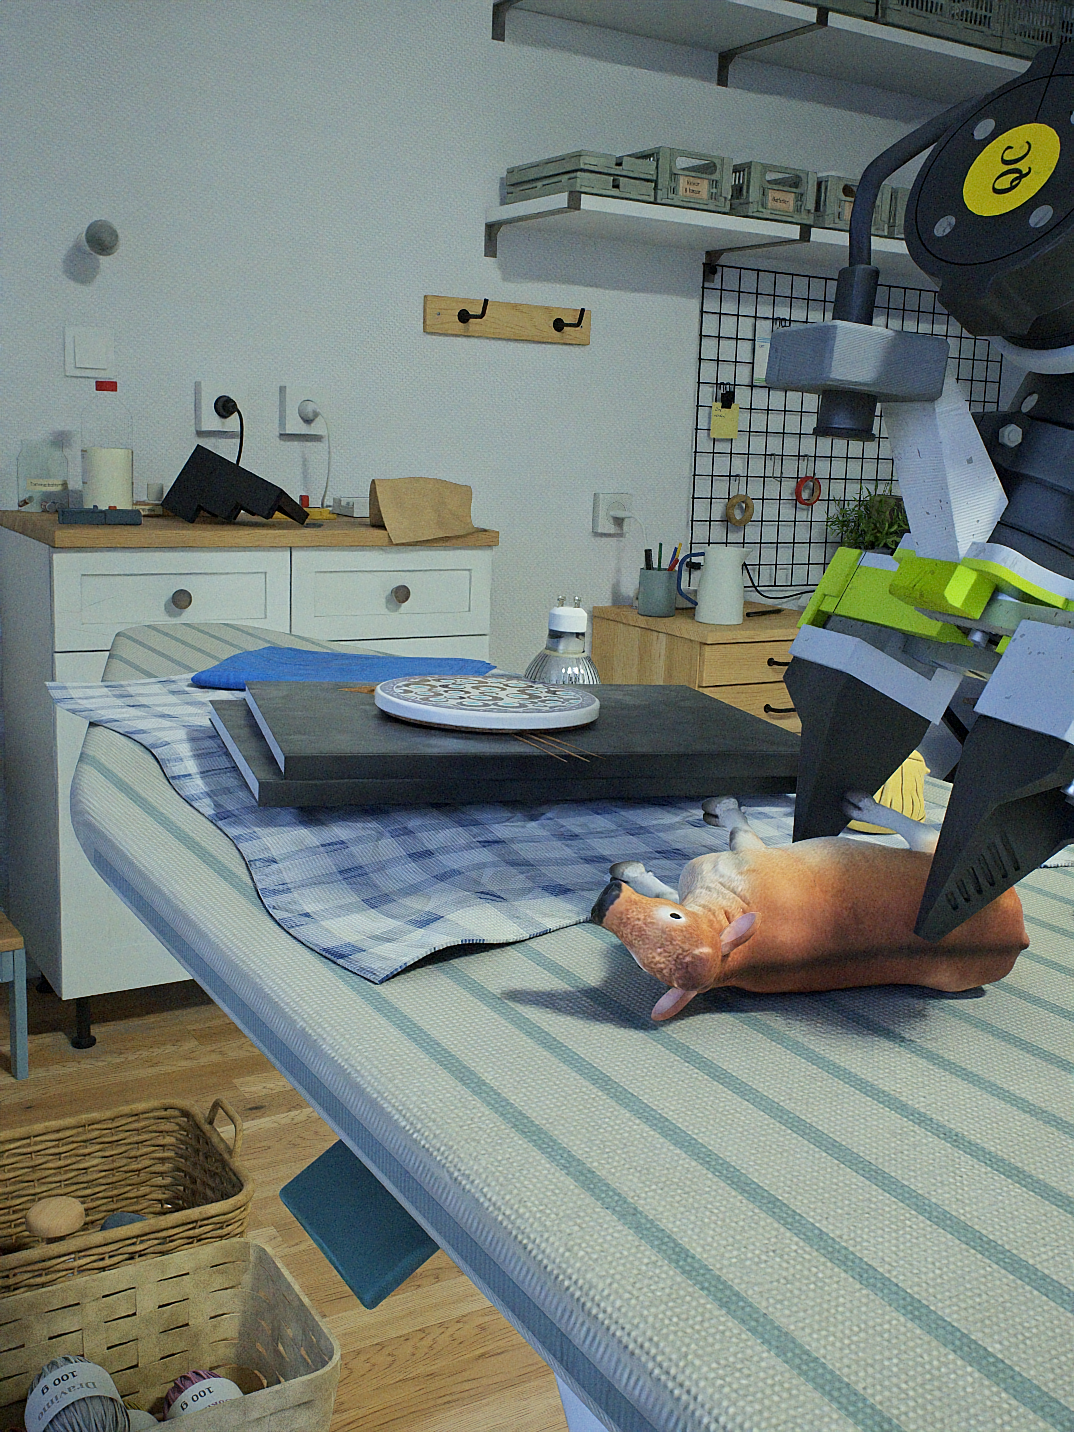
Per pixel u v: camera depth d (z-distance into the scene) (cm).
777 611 308.9
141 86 242.7
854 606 47.7
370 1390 154.6
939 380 37.7
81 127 239.0
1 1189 166.3
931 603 40.6
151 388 253.0
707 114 302.1
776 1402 23.1
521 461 294.8
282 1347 161.0
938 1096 34.2
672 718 64.9
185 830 53.1
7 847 255.3
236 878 47.9
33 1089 218.9
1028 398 40.8
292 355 265.2
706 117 302.1
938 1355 24.5
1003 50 301.1
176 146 247.5
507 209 272.6
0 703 249.9
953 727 353.8
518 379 290.8
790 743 60.6
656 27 283.8
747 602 328.2
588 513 305.7
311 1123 212.1
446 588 246.9
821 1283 26.4
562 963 41.6
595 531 305.5
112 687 78.8
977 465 39.1
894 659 44.9
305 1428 132.1
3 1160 166.0
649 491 312.8
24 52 232.5
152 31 241.9
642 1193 29.3
